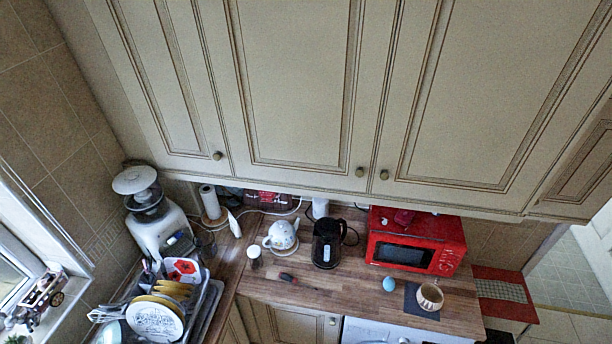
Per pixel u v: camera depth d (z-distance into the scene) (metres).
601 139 1.202
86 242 1.361
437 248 1.450
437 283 1.464
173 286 1.440
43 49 1.088
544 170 1.083
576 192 1.382
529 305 1.802
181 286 1.454
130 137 1.430
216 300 1.528
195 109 1.201
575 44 0.819
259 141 1.243
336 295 1.541
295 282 1.575
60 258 1.327
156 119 1.274
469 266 1.647
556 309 2.378
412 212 1.540
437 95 0.980
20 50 1.018
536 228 1.807
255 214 1.936
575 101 0.913
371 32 0.893
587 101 0.907
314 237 1.536
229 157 1.335
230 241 1.789
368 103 1.042
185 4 0.941
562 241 2.831
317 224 1.526
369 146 1.156
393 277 1.607
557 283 2.534
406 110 1.032
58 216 1.216
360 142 1.152
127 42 1.069
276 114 1.142
